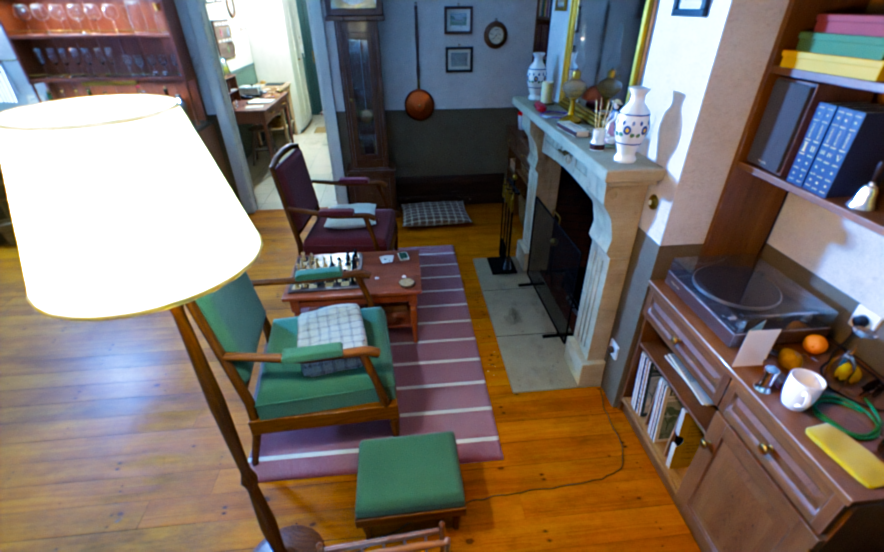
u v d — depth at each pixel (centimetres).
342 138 415.2
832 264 151.9
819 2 132.5
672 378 182.7
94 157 67.8
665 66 166.7
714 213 171.1
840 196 127.7
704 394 173.6
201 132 369.7
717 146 156.8
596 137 187.2
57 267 71.8
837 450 113.1
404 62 385.6
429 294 318.3
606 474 197.1
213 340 159.9
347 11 338.4
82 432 217.3
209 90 381.8
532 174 313.3
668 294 176.2
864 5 134.2
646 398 207.6
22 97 370.3
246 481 131.8
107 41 352.6
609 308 216.8
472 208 453.6
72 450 208.5
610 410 228.0
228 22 567.8
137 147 71.0
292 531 172.7
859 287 143.2
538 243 304.0
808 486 115.9
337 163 425.8
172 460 203.8
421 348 268.5
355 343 191.1
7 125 65.2
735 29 136.4
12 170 68.3
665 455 193.0
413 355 263.1
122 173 70.1
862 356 143.5
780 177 142.5
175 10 344.8
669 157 167.5
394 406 191.3
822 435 116.6
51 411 228.6
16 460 204.0
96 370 254.1
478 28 377.3
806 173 133.2
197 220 79.4
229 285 177.1
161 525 178.3
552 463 201.8
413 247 379.9
